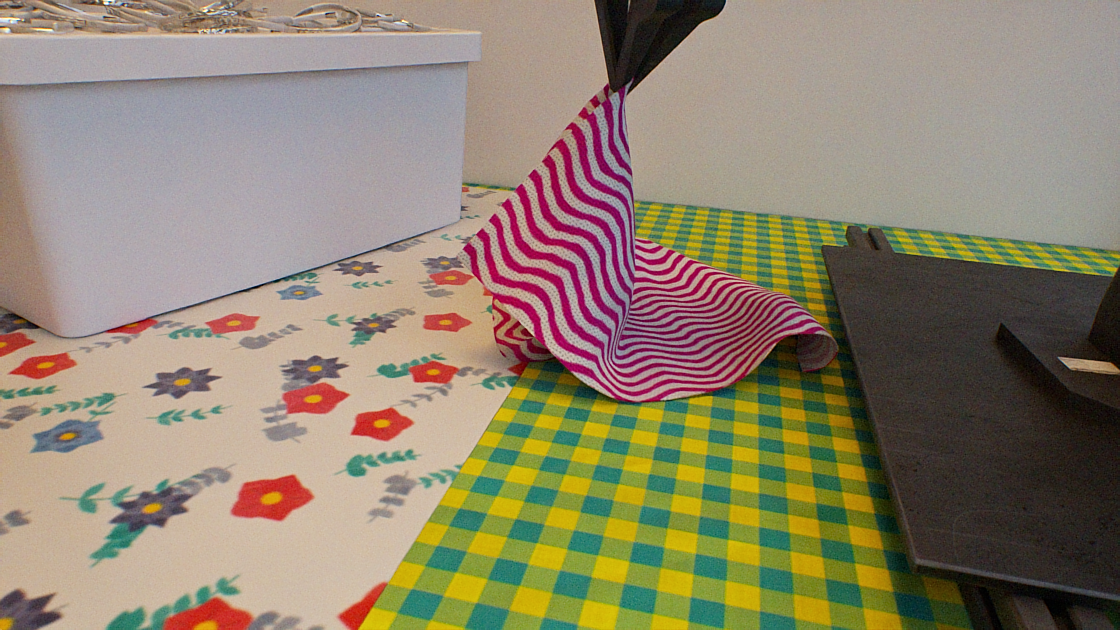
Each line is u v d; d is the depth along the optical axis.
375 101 0.588
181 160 0.470
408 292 0.553
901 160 0.771
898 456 0.313
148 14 0.565
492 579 0.286
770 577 0.295
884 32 0.733
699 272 0.586
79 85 0.412
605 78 0.809
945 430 0.335
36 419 0.371
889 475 0.301
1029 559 0.257
